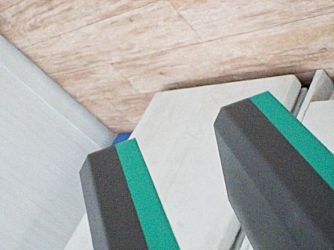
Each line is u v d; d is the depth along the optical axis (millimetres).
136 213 56
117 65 1825
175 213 1274
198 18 1383
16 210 2102
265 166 58
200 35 1444
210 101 1495
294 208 52
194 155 1377
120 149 68
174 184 1354
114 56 1780
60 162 2239
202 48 1492
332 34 1198
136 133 1665
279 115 65
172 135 1514
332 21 1164
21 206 2116
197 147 1391
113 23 1605
